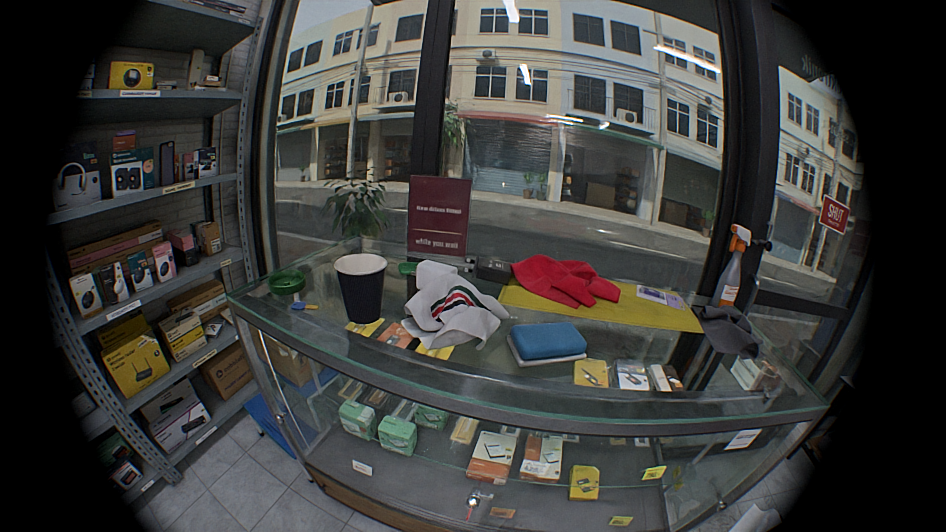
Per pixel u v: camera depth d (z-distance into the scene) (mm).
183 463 556
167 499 366
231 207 1223
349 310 403
